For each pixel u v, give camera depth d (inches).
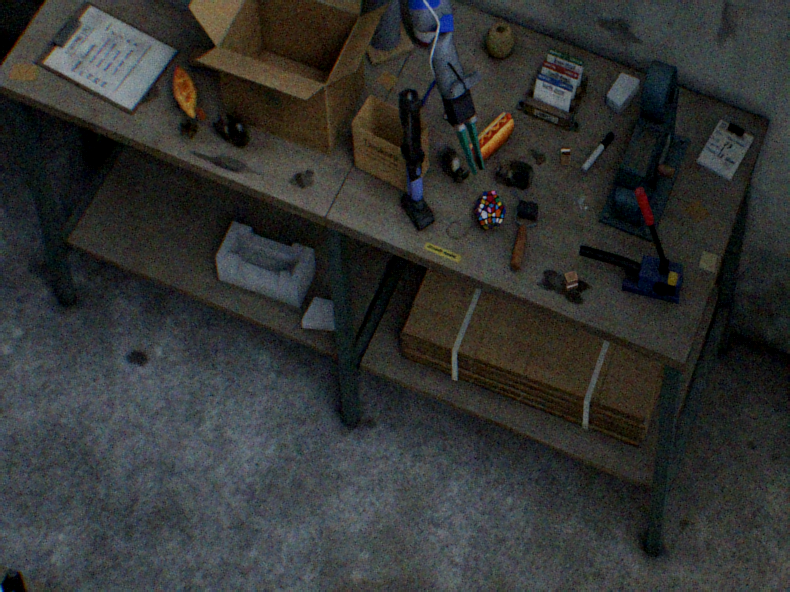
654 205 178.71
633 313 171.57
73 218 202.91
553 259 174.37
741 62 183.62
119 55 184.06
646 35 186.08
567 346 192.37
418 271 201.77
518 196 178.27
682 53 185.82
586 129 183.95
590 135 183.55
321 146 178.67
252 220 203.84
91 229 201.30
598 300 172.08
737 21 180.33
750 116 186.78
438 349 192.01
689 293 173.43
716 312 209.72
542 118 183.84
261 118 178.96
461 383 193.95
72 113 179.58
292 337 195.73
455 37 189.57
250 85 176.29
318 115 175.81
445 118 182.91
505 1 190.42
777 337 208.55
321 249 202.37
